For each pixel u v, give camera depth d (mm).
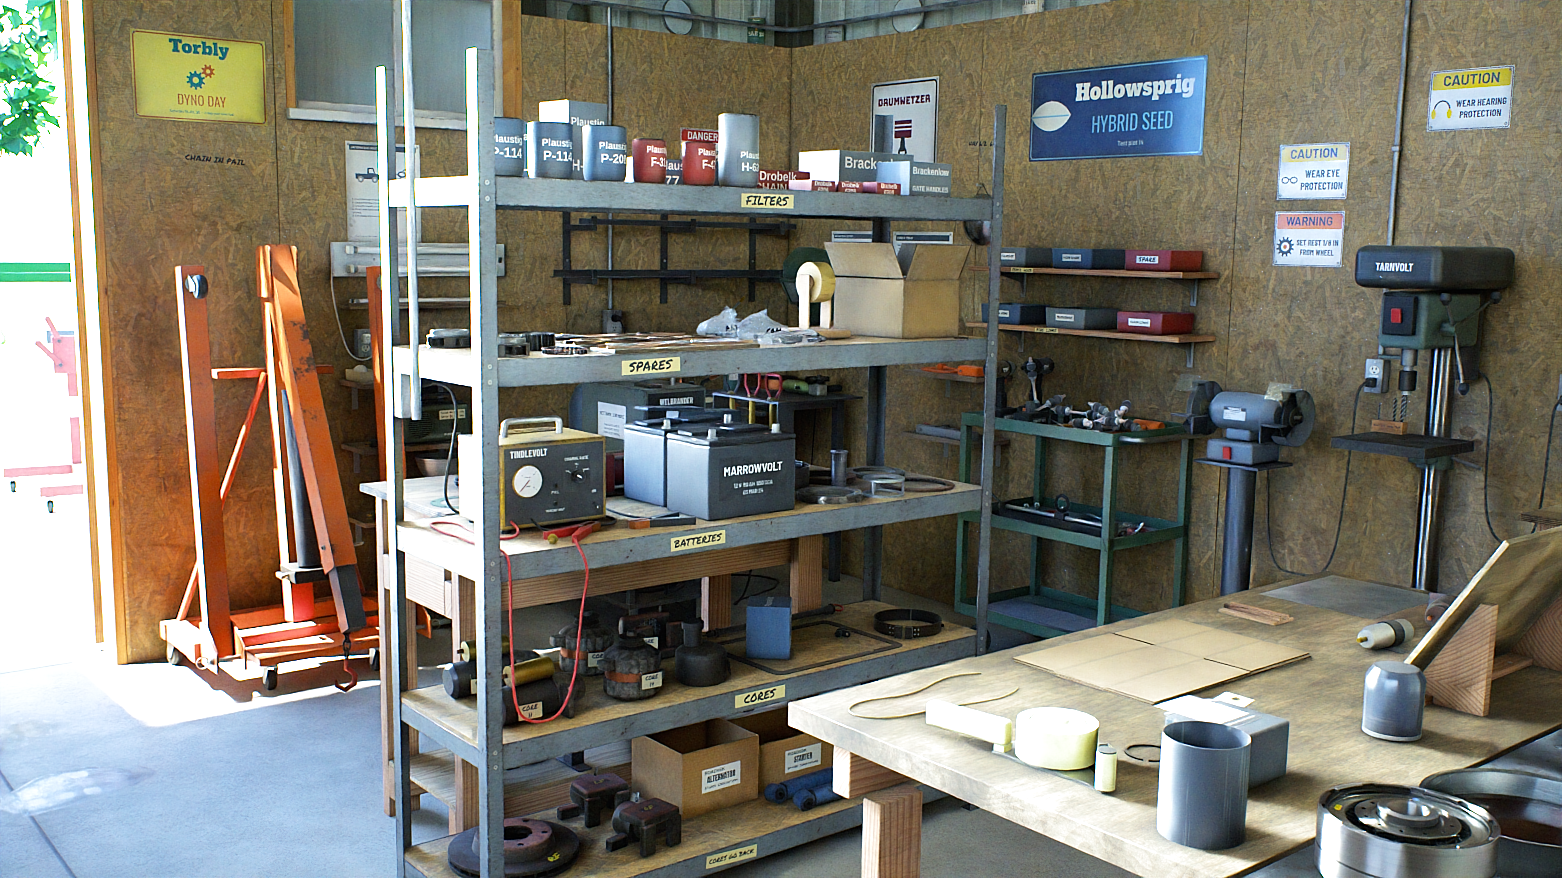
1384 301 4050
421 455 5717
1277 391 4852
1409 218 4448
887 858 2096
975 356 3708
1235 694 2205
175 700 4735
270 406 5075
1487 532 4338
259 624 5274
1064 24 5429
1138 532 5160
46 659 5163
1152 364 5240
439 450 5788
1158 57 5114
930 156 6030
